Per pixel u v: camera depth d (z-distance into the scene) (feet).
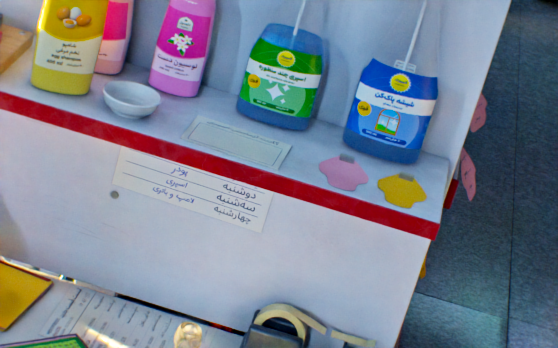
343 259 6.264
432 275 14.045
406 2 5.744
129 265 6.460
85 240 6.447
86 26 5.465
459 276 14.169
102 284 6.526
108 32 5.772
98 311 6.373
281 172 5.454
